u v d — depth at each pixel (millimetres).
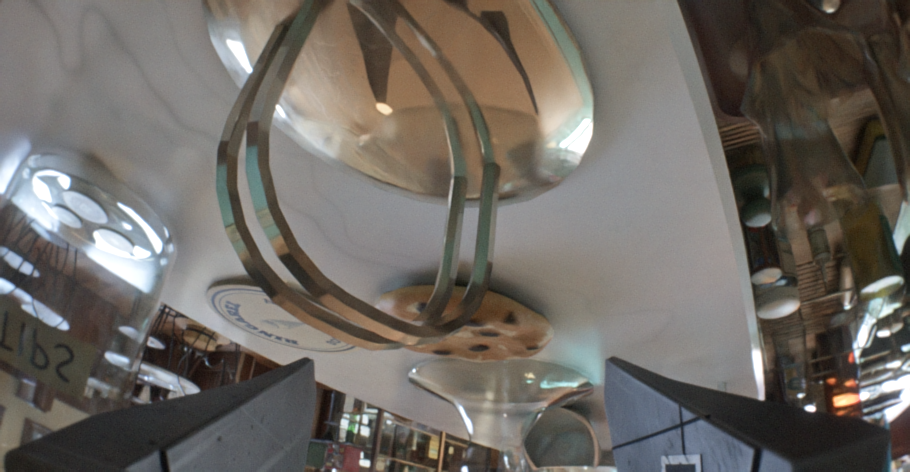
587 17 107
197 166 166
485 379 327
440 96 114
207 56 124
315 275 79
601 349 266
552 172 141
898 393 1397
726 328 235
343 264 211
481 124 121
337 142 132
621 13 105
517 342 227
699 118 127
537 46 107
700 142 133
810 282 734
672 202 156
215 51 123
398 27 101
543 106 118
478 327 220
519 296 219
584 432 429
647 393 97
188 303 283
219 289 247
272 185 77
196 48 122
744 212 505
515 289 214
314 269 79
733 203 160
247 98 90
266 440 91
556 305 223
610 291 209
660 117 128
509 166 135
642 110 127
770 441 59
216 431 72
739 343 252
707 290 203
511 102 116
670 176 146
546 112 120
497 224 175
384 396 400
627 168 146
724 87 453
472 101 115
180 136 153
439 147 127
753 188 511
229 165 83
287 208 181
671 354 268
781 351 1042
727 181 150
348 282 225
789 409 69
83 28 116
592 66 118
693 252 179
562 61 111
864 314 823
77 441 51
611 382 120
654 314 225
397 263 205
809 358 1087
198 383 4480
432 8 98
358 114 119
